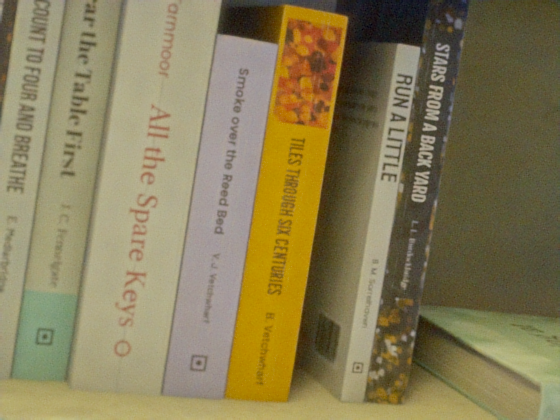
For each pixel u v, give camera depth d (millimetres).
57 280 693
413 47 752
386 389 770
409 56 752
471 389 829
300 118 719
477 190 1034
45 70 676
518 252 1054
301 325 845
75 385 689
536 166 1052
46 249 690
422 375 874
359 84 801
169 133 693
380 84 767
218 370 717
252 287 720
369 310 760
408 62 752
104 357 693
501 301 1053
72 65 684
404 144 758
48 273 691
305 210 727
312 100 721
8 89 671
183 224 702
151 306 700
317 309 819
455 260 1034
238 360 722
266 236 720
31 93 674
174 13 687
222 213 707
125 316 695
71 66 684
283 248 724
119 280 692
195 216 702
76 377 689
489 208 1040
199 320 709
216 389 717
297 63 716
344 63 833
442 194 1023
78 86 686
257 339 724
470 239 1037
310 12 715
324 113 725
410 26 776
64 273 695
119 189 687
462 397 827
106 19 688
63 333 698
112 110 681
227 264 712
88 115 690
